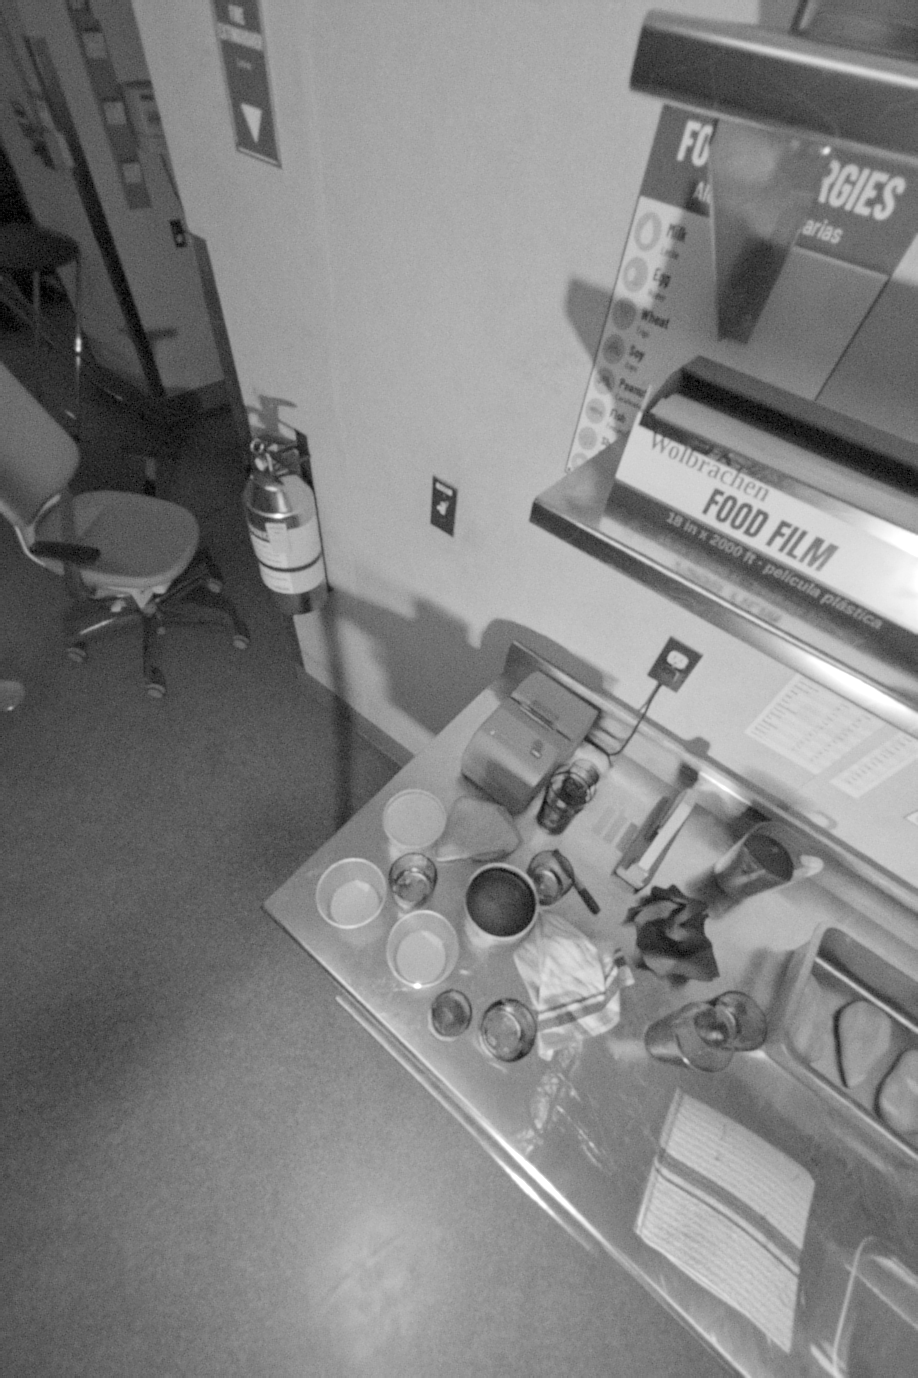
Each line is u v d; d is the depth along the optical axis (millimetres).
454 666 1481
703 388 603
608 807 1108
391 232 828
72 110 2310
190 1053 1538
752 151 426
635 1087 832
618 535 591
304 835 1942
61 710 2120
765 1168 772
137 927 1709
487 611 1247
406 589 1395
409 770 1105
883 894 978
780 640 534
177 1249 1313
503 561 1115
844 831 999
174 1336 1233
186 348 3198
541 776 1002
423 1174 1445
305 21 719
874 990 940
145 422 3327
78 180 2454
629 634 1027
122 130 2441
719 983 935
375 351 986
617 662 1091
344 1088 1532
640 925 975
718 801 1097
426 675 1608
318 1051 1576
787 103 322
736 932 989
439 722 1744
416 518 1200
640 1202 754
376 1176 1432
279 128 837
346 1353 1248
